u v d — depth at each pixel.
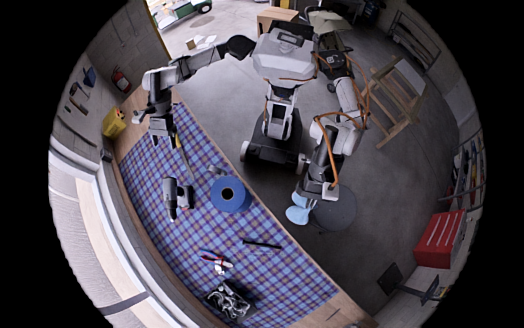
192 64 0.631
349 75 0.605
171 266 0.808
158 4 3.968
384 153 1.906
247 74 2.128
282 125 1.194
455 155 1.795
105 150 0.792
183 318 0.549
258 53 0.620
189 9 2.237
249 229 0.868
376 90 2.126
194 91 2.078
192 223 0.869
